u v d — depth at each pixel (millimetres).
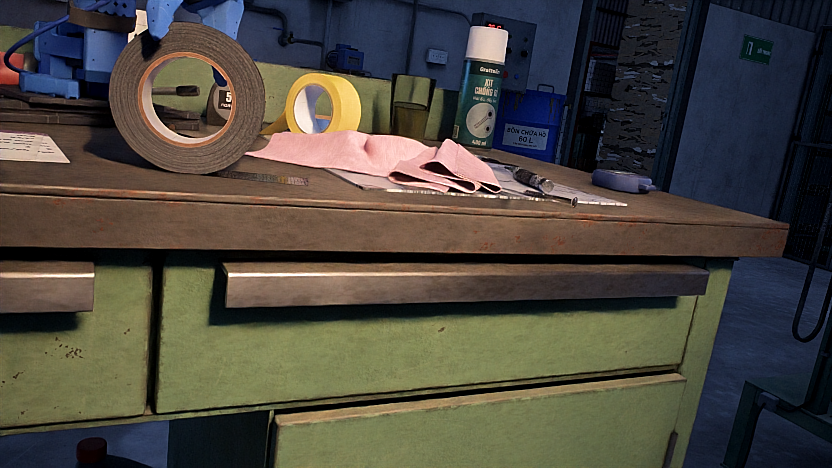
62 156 450
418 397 1048
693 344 688
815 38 5324
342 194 461
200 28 434
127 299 419
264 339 468
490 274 501
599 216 543
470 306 542
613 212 563
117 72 430
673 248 593
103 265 407
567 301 589
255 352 467
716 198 5270
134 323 424
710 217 623
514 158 994
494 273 503
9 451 1482
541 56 4190
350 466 514
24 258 381
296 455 490
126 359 428
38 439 1543
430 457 548
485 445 573
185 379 449
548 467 616
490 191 570
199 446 766
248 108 453
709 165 5137
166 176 435
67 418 420
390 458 530
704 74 4867
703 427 2104
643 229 570
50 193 359
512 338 571
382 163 611
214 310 446
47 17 2959
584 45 4319
